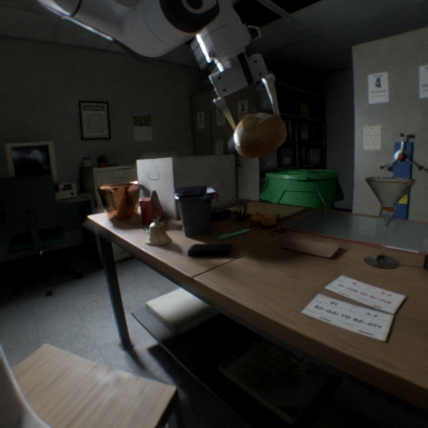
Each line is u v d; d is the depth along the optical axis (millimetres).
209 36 401
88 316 1594
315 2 1921
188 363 937
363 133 1985
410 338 282
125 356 1235
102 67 2738
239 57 430
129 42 392
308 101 4093
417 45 1530
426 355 249
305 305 394
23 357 1164
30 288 1952
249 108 2876
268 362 870
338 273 492
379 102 1830
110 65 2797
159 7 312
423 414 249
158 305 1294
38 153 1997
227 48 408
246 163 3064
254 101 2802
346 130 3810
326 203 2095
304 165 3673
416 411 256
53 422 342
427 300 355
